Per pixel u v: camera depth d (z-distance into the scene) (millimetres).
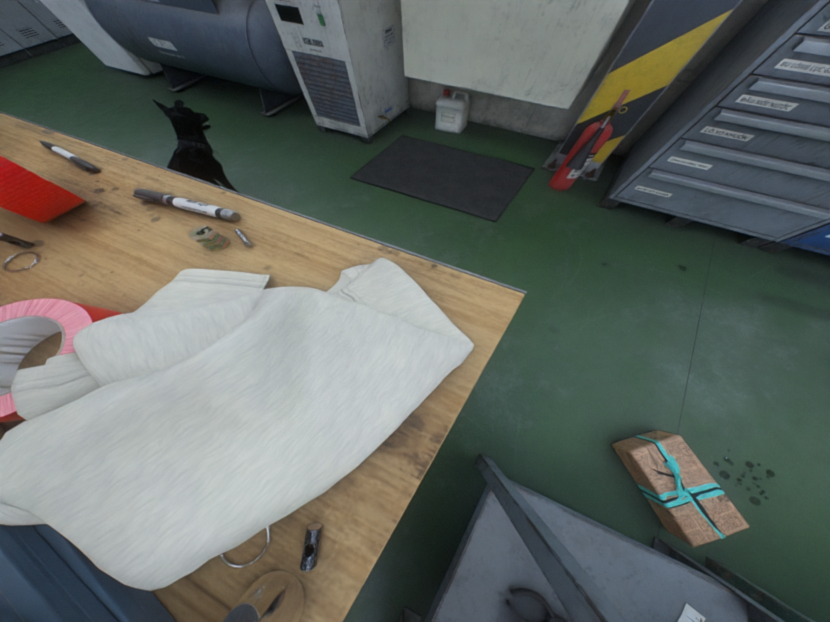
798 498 816
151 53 1732
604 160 1425
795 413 930
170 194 328
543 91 1236
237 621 137
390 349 207
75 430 142
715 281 1191
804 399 952
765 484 833
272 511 160
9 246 290
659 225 1352
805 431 903
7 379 217
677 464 784
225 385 159
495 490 644
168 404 152
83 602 142
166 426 157
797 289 1170
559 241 1304
